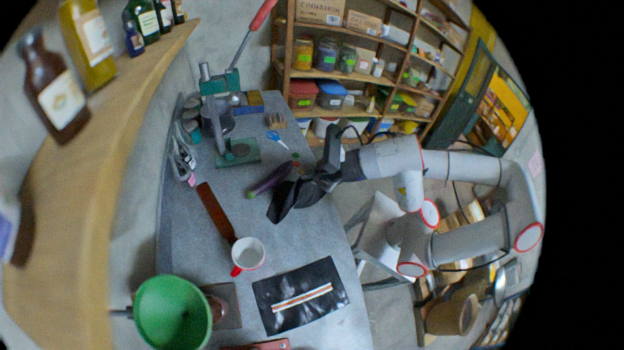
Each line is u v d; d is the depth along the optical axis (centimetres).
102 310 6.0
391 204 69.4
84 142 10.5
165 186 61.1
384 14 82.1
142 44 22.1
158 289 24.4
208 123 73.6
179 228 60.8
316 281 50.1
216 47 115.8
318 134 184.0
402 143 28.1
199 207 64.7
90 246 6.7
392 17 82.2
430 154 32.3
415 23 58.7
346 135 184.4
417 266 37.5
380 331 97.8
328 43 95.8
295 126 85.0
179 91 93.8
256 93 92.2
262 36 112.9
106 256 7.8
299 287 49.8
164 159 65.3
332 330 42.4
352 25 80.9
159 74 18.1
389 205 69.2
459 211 106.1
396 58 124.0
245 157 74.0
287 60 101.3
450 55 92.3
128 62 22.1
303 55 102.9
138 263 37.9
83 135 11.1
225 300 46.0
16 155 8.3
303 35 104.1
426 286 100.2
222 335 43.3
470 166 22.8
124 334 23.3
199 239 58.8
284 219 61.5
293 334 42.9
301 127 166.6
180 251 56.7
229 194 67.0
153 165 56.4
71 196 7.8
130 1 17.2
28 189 8.7
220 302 39.0
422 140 206.1
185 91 108.3
